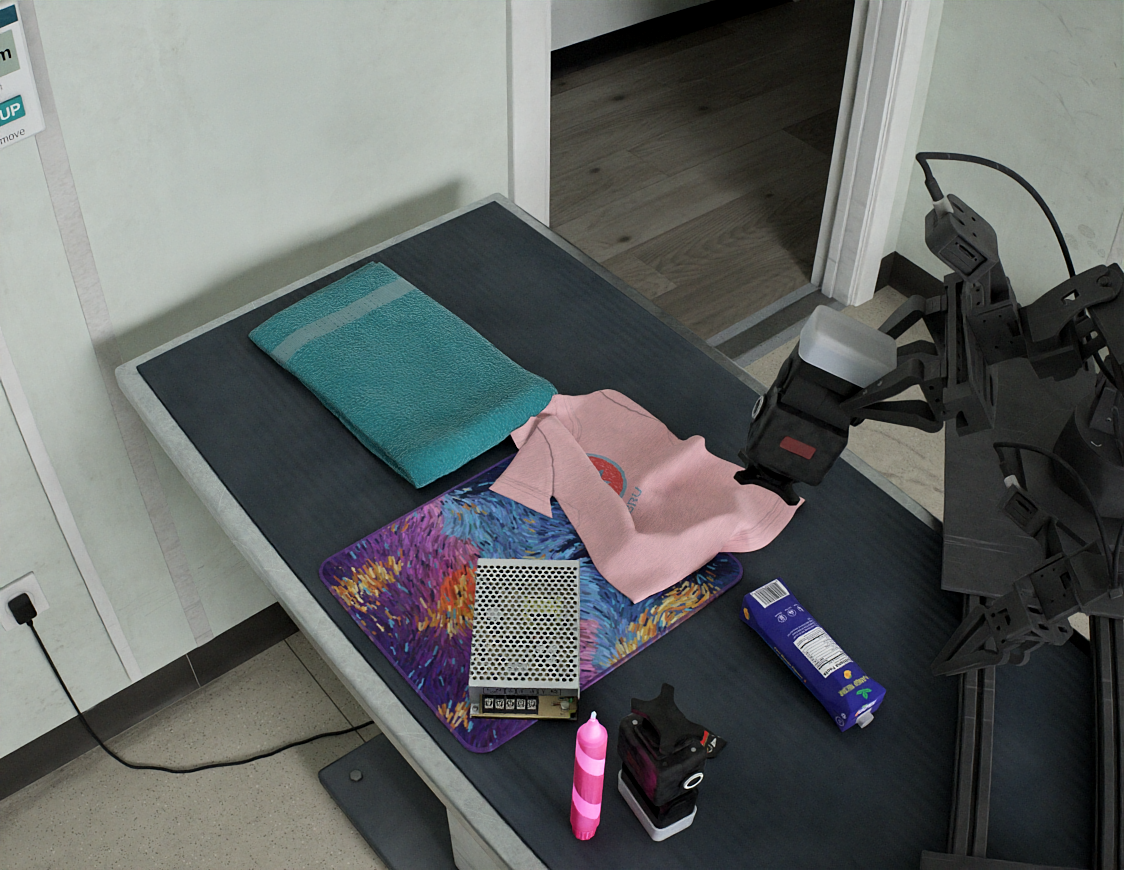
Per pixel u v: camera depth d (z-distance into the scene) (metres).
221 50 1.336
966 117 2.392
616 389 1.350
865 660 1.085
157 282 1.479
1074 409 1.280
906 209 2.672
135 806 1.829
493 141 1.726
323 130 1.513
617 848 0.952
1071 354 0.734
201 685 2.007
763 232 2.979
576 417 1.312
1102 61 2.030
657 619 1.119
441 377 1.331
